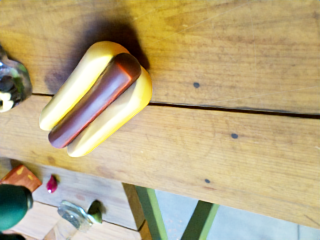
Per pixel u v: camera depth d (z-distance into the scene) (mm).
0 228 102
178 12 238
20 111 409
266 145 268
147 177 367
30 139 436
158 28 253
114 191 534
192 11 233
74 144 320
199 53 249
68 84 279
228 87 254
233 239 1779
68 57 316
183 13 237
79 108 291
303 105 235
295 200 287
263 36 220
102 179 530
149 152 341
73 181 576
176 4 235
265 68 232
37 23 310
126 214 557
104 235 637
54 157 435
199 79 262
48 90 360
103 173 403
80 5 275
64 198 627
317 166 258
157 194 1872
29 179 622
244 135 273
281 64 226
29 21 313
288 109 242
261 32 220
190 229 992
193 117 287
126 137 344
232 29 227
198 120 286
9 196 102
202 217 1019
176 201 1826
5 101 354
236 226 1707
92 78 261
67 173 570
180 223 1927
